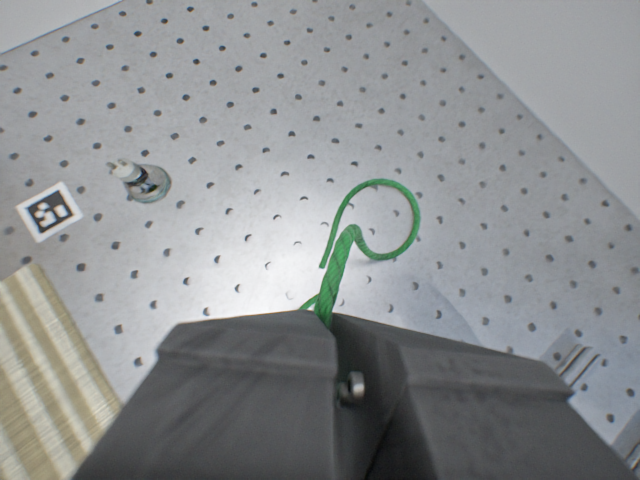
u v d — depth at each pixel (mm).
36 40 378
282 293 325
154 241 328
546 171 394
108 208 333
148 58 386
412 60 422
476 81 422
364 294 333
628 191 376
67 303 305
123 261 320
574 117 375
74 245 320
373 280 338
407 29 435
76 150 346
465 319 335
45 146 344
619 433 318
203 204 343
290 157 367
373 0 444
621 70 310
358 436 51
